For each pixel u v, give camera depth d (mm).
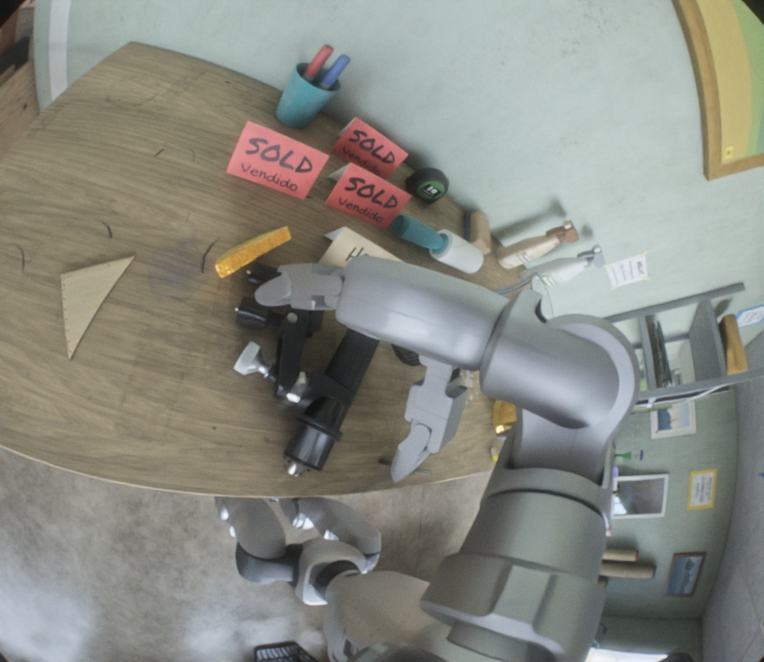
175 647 487
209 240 252
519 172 488
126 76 166
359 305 129
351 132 364
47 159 115
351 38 258
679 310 900
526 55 246
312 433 247
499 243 719
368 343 299
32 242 118
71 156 138
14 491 301
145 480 173
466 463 447
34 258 121
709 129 178
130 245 196
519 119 367
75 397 145
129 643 358
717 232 408
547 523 70
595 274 798
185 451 204
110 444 159
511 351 102
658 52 129
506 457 111
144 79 187
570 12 147
